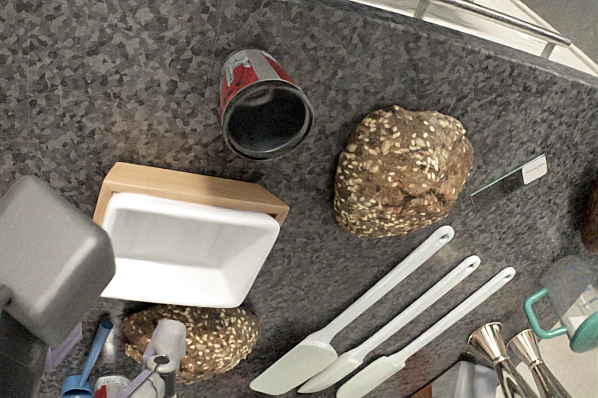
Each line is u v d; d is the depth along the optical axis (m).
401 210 0.419
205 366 0.483
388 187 0.409
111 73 0.330
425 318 0.612
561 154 0.495
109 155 0.368
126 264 0.396
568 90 0.443
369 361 0.642
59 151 0.354
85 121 0.346
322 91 0.382
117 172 0.352
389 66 0.382
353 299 0.550
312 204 0.449
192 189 0.366
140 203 0.341
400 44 0.373
